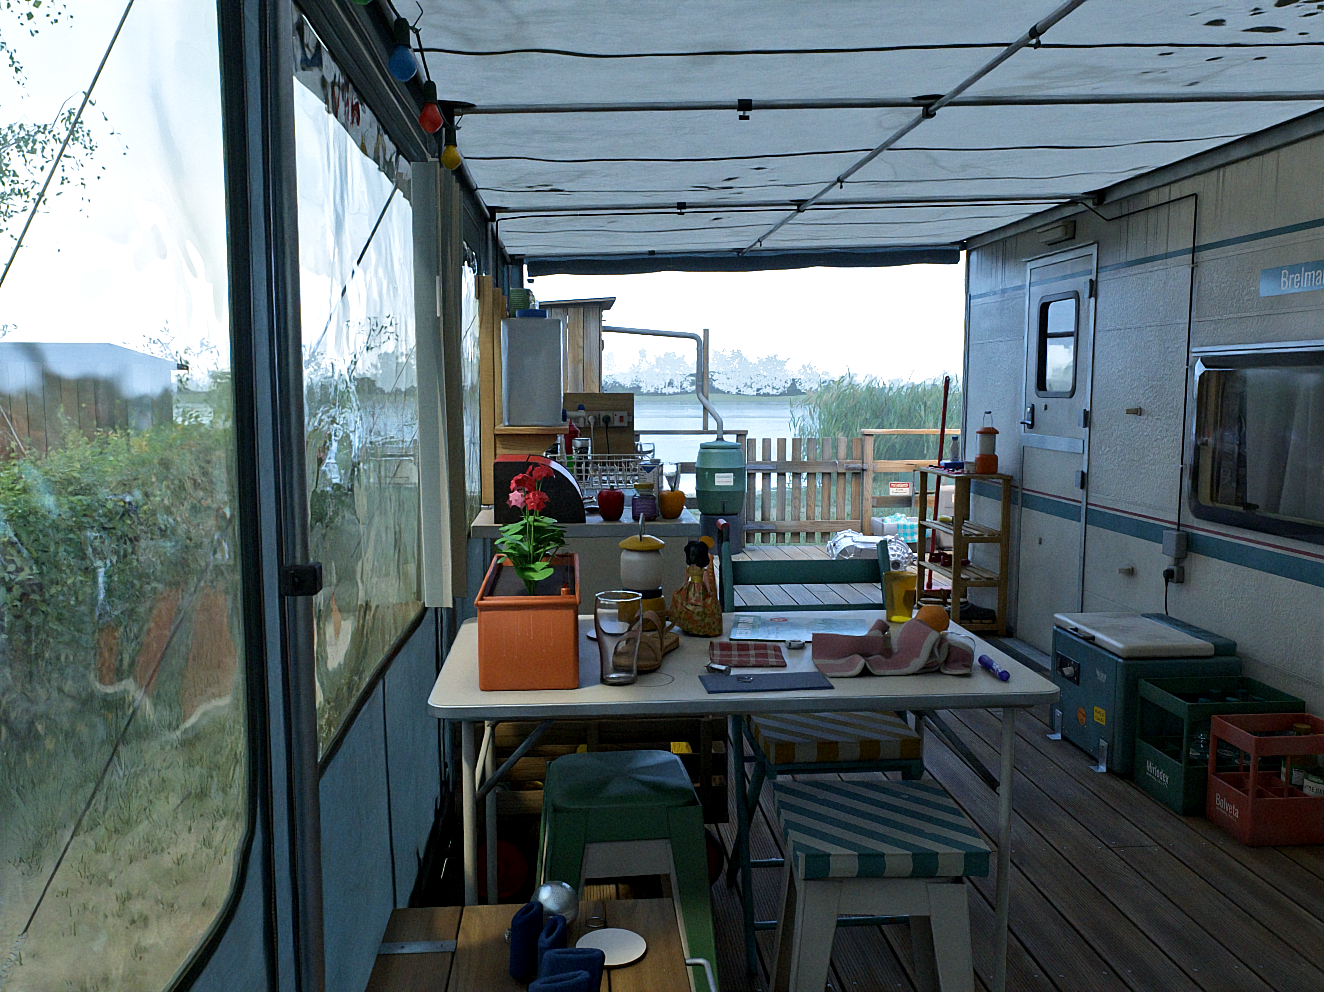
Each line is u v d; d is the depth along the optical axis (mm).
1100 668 3486
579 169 3293
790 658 2041
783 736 2253
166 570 6642
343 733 1638
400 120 2192
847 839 1833
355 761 1746
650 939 1550
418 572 2387
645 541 2257
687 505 8144
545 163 3215
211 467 7550
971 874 1792
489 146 3031
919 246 5820
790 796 2024
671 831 1961
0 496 5419
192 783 4392
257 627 1157
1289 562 3263
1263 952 2357
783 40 2130
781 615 2421
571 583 2085
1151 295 4025
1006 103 2747
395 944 1532
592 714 1757
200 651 6830
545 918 1533
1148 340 4048
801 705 1786
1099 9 2026
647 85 2467
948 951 1813
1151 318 4026
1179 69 2510
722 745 2627
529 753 2910
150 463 6635
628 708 1761
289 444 1192
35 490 5656
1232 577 3545
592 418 5062
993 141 3171
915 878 1815
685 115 2786
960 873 1793
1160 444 3971
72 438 6405
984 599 5667
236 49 1097
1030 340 5071
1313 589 3159
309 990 1258
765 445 8145
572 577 2150
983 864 1788
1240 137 3404
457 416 2402
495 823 2354
